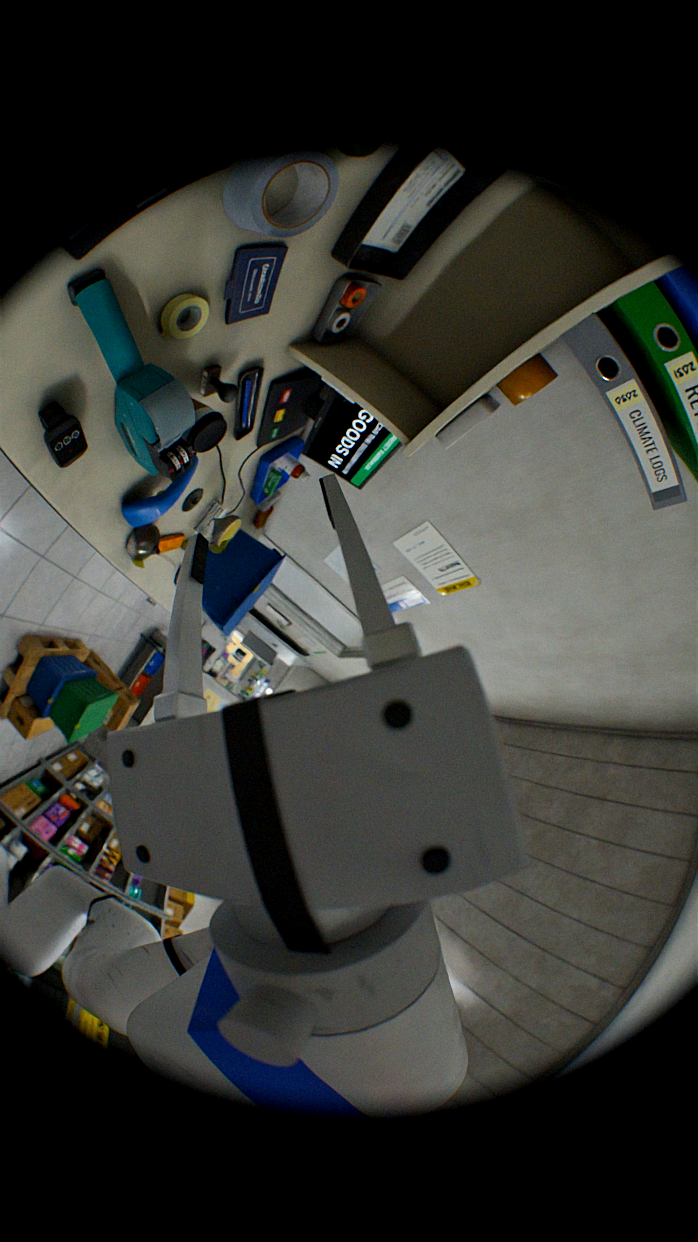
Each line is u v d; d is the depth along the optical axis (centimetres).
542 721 141.4
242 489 74.7
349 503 93.5
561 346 21.9
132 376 11.5
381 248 14.7
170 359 17.2
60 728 94.8
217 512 64.1
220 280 10.8
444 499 70.5
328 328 30.6
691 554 30.6
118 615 199.4
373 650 7.9
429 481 68.1
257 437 54.8
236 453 53.3
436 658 5.6
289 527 129.3
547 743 131.2
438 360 36.6
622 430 17.3
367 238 11.8
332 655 290.8
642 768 73.5
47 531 69.2
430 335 32.2
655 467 17.1
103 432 17.9
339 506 11.1
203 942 9.5
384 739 5.2
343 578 142.0
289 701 5.9
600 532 47.0
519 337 24.4
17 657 79.8
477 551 79.1
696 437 9.9
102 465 21.7
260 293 15.3
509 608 90.0
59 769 155.5
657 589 43.7
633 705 78.0
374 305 29.8
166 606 87.5
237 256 8.3
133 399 12.1
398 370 42.3
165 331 12.6
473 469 57.3
